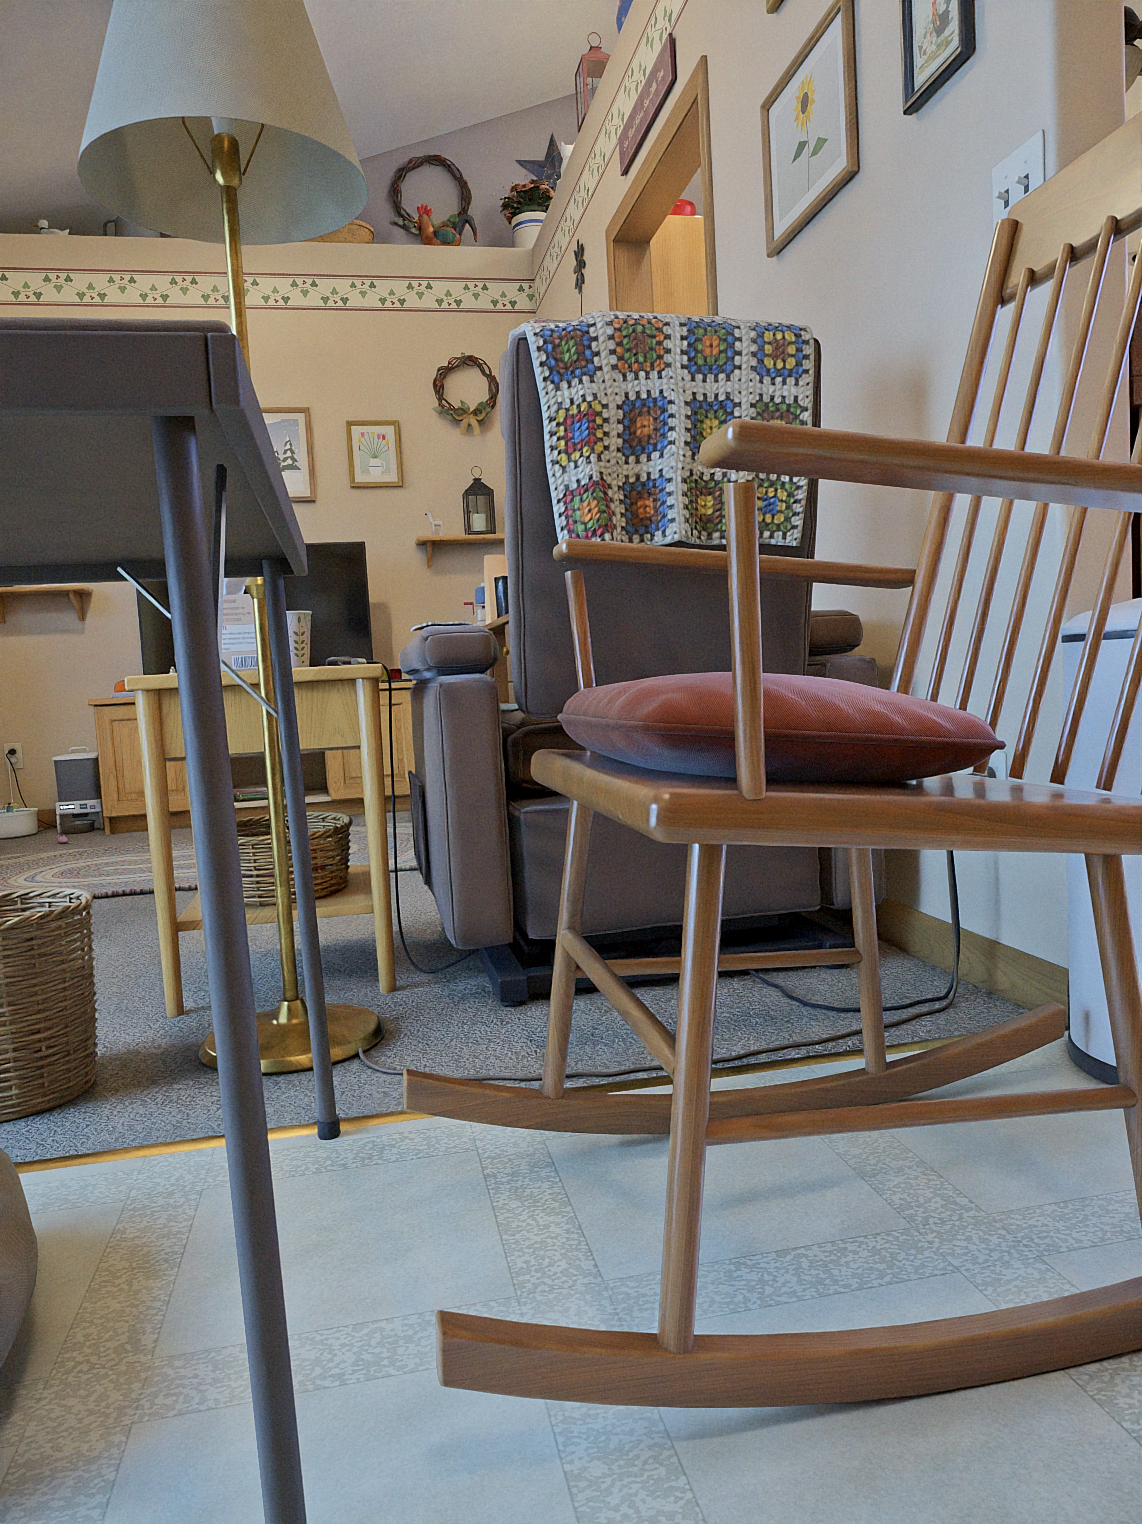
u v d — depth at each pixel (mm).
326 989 1922
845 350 2048
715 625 1745
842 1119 763
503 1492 706
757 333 1636
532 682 1714
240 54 1375
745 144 2453
